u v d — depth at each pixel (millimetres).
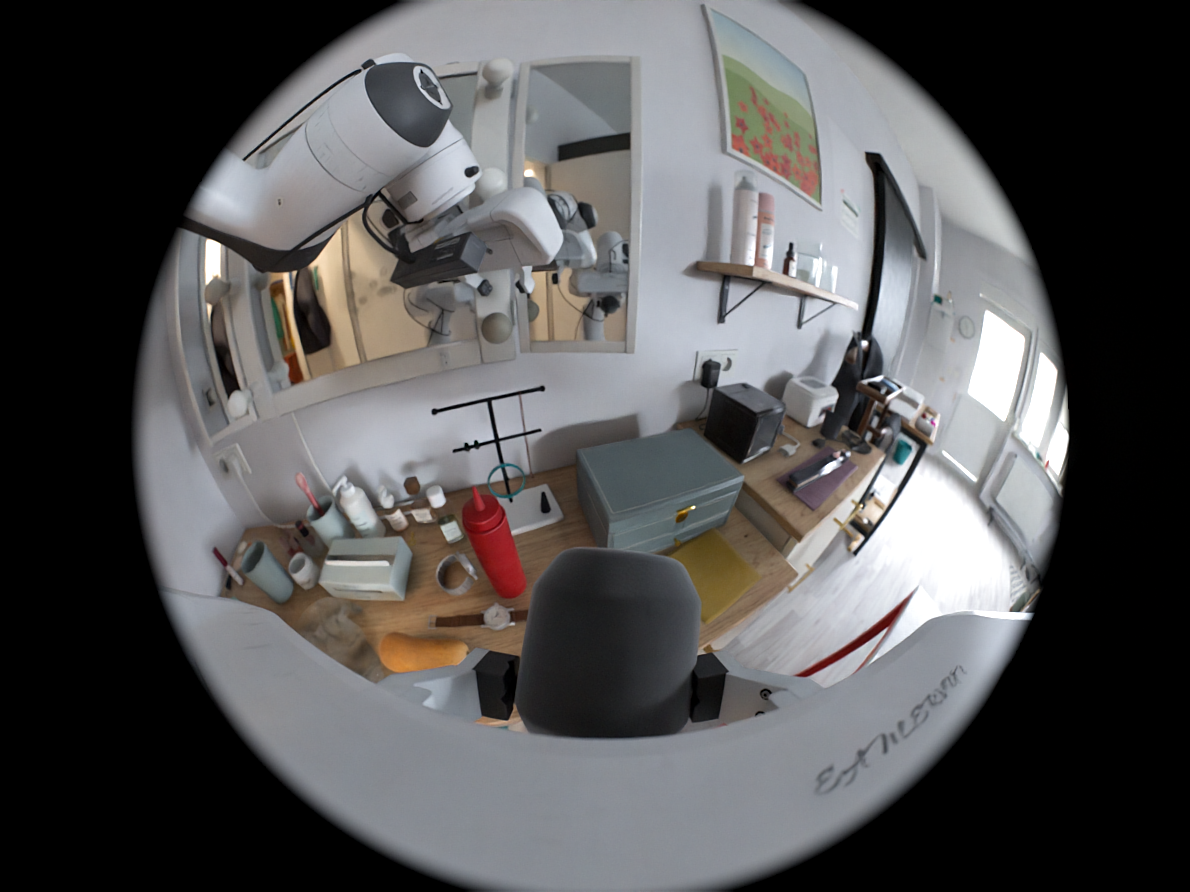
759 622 914
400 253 189
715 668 59
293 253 88
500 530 300
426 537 450
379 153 73
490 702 53
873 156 416
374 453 455
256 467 314
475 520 283
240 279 145
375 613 301
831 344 896
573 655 55
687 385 685
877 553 1060
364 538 404
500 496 475
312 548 363
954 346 1310
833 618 834
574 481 605
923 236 939
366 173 80
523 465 613
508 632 324
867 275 809
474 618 331
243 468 285
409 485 420
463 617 329
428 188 153
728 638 474
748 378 768
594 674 52
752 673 51
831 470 526
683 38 177
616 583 66
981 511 918
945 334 1109
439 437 502
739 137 369
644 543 422
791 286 446
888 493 1222
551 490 579
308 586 285
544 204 208
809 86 243
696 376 671
